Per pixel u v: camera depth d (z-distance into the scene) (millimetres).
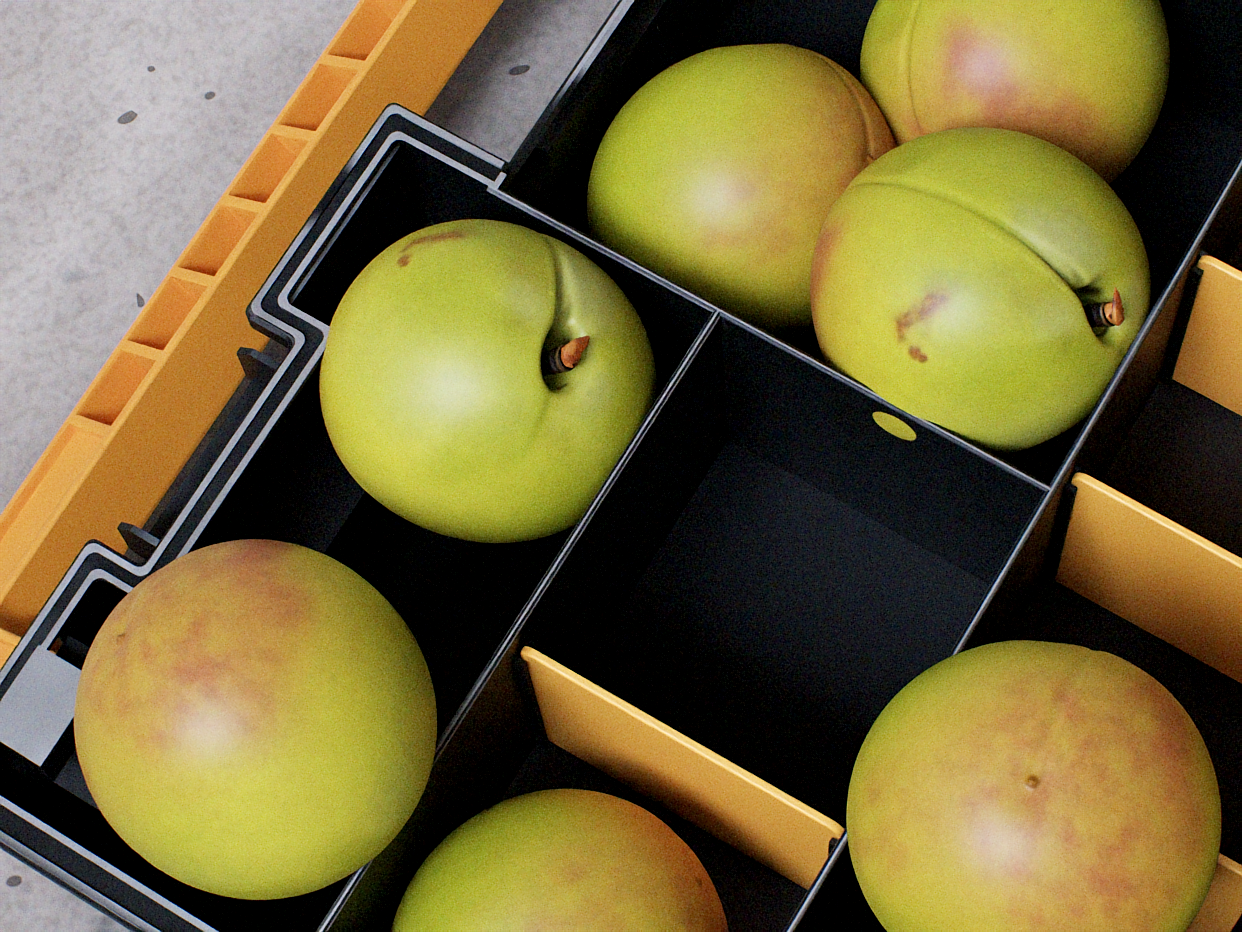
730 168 622
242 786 543
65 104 708
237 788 543
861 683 650
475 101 702
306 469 642
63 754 592
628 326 602
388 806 558
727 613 657
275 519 639
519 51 706
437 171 634
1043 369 587
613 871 578
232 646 544
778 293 632
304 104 673
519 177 643
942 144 603
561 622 615
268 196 672
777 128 624
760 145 623
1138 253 600
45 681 589
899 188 596
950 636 652
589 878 576
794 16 704
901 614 655
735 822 618
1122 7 633
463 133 700
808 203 624
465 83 704
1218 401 665
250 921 640
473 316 587
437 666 656
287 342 613
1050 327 585
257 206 656
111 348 687
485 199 632
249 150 701
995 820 519
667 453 625
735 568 660
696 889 590
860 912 634
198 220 696
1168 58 647
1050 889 518
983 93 629
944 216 588
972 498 617
